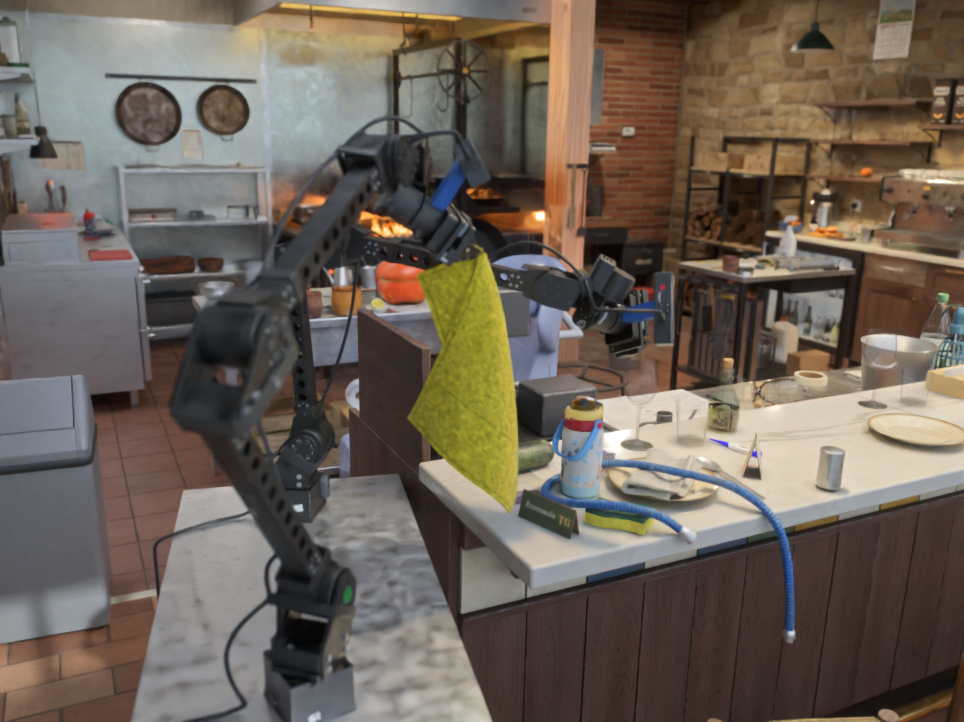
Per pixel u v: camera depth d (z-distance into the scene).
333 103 6.922
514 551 1.389
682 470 1.616
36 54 5.949
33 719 2.455
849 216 6.728
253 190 6.816
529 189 6.425
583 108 5.884
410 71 7.134
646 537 1.443
